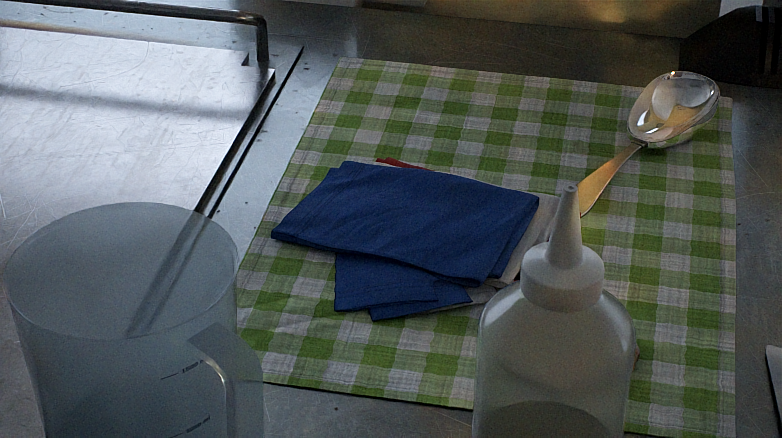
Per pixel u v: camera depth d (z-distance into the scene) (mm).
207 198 1149
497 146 1228
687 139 1240
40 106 1261
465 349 990
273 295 1042
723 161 1209
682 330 1010
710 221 1130
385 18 1447
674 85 1279
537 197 1098
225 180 1172
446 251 1055
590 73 1348
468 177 1142
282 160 1208
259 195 1161
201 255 811
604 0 1442
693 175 1189
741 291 1053
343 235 1089
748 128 1261
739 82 1330
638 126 1242
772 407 943
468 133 1247
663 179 1183
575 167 1198
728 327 1013
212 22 1436
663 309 1031
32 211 1116
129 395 729
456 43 1400
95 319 838
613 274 1067
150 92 1284
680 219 1132
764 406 944
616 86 1322
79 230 803
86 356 712
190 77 1310
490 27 1431
